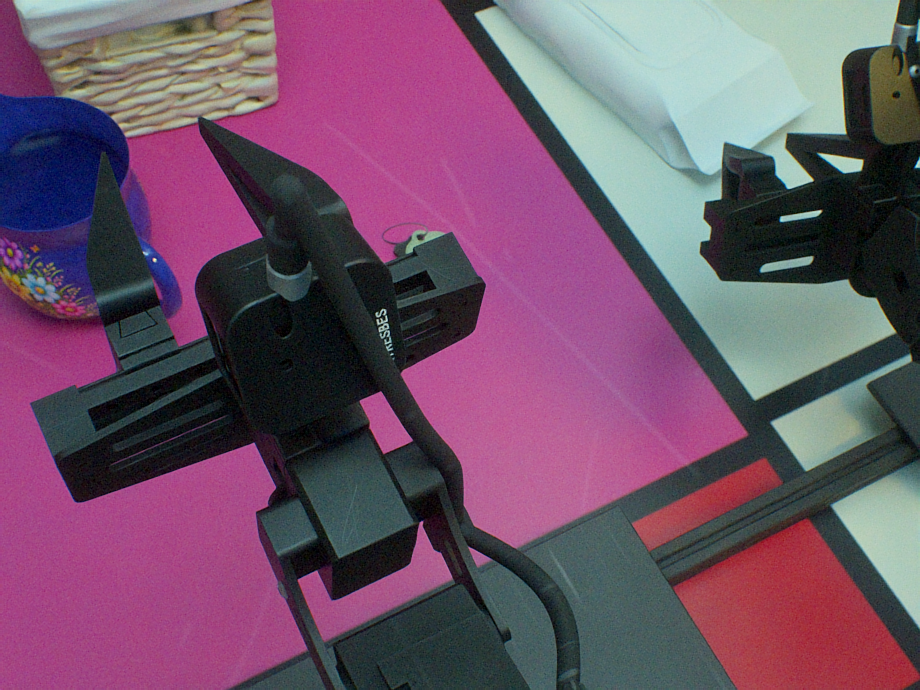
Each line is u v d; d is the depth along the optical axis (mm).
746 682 730
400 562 424
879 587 761
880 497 790
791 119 906
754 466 798
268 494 777
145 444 424
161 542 760
